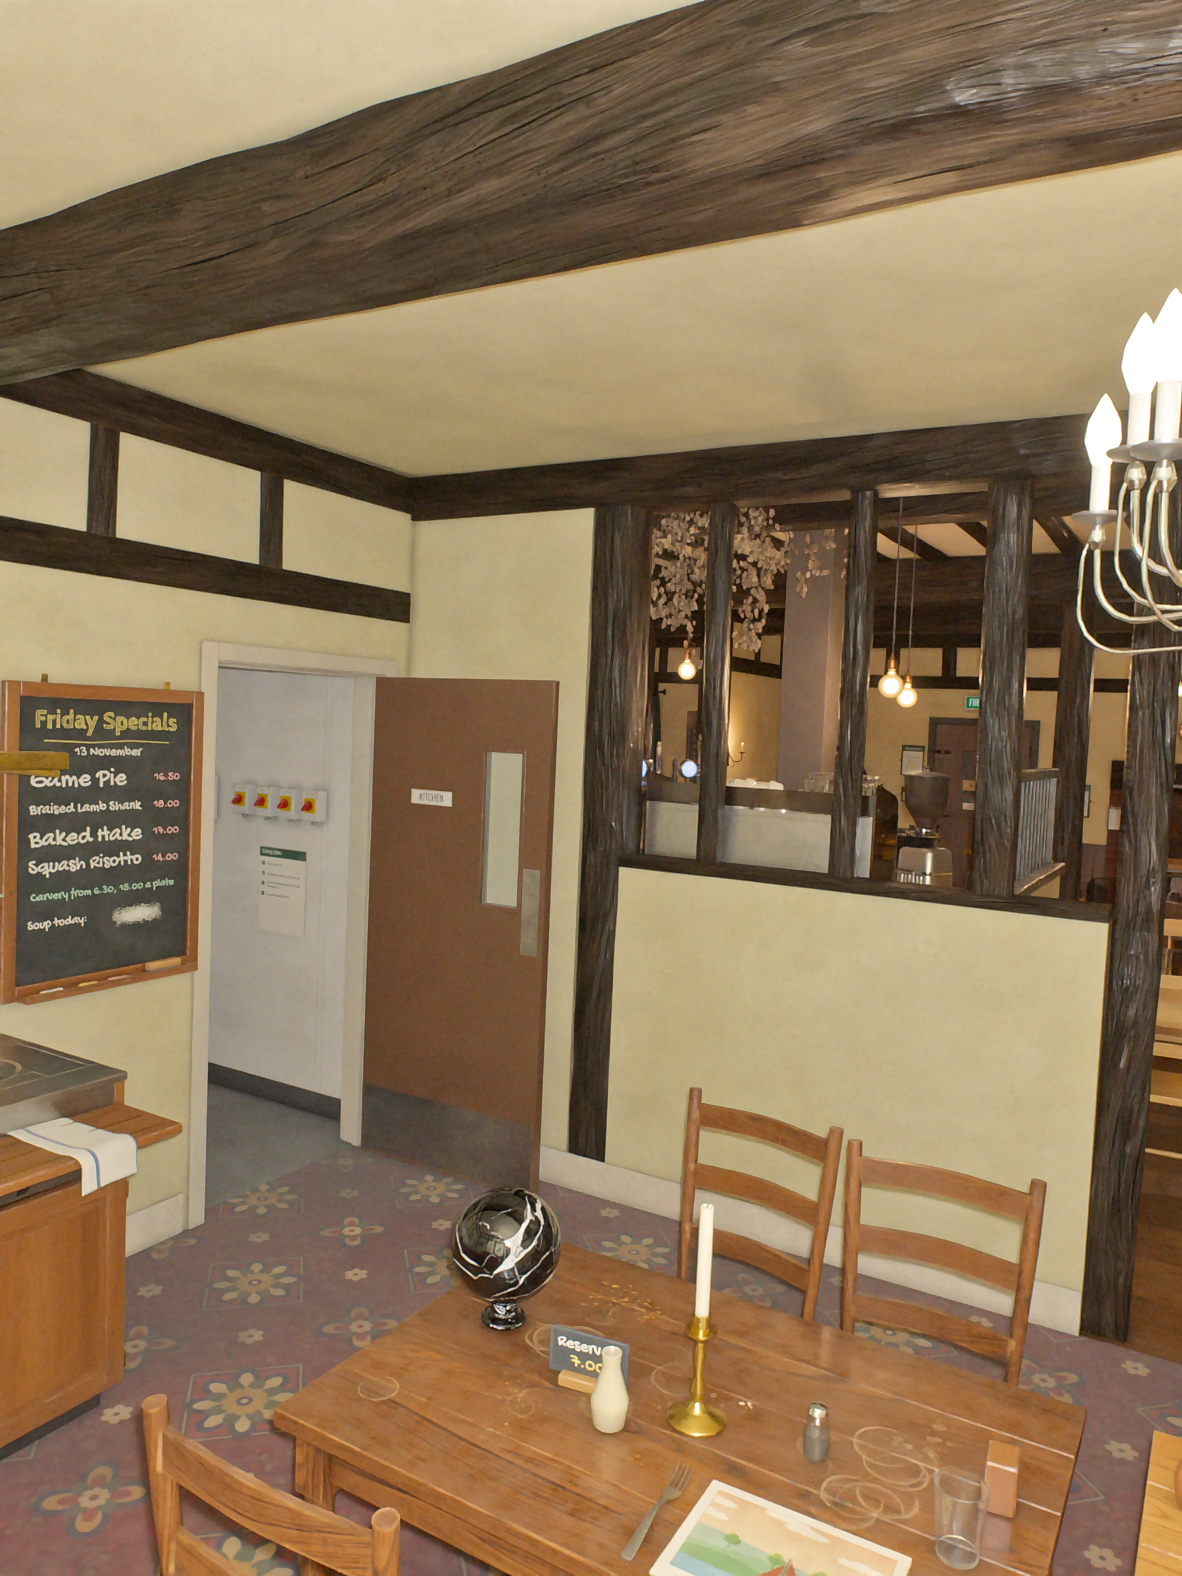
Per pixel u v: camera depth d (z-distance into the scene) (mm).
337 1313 3380
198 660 3781
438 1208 4141
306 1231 3908
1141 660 3335
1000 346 2819
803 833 4026
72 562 3341
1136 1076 3366
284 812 5047
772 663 10355
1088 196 2025
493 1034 4290
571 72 1630
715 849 4109
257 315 2198
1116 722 10315
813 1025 3851
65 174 2109
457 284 1979
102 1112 2731
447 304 2699
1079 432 3363
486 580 4521
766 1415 1769
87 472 3377
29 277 2321
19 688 3202
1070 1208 3436
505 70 1695
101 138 1968
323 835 5011
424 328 2873
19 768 2783
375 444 4126
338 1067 4995
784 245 2291
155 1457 1354
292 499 4103
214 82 1778
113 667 3498
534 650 4409
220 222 2016
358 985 4680
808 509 4870
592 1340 1820
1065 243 2221
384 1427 1698
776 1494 1585
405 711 4469
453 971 4379
